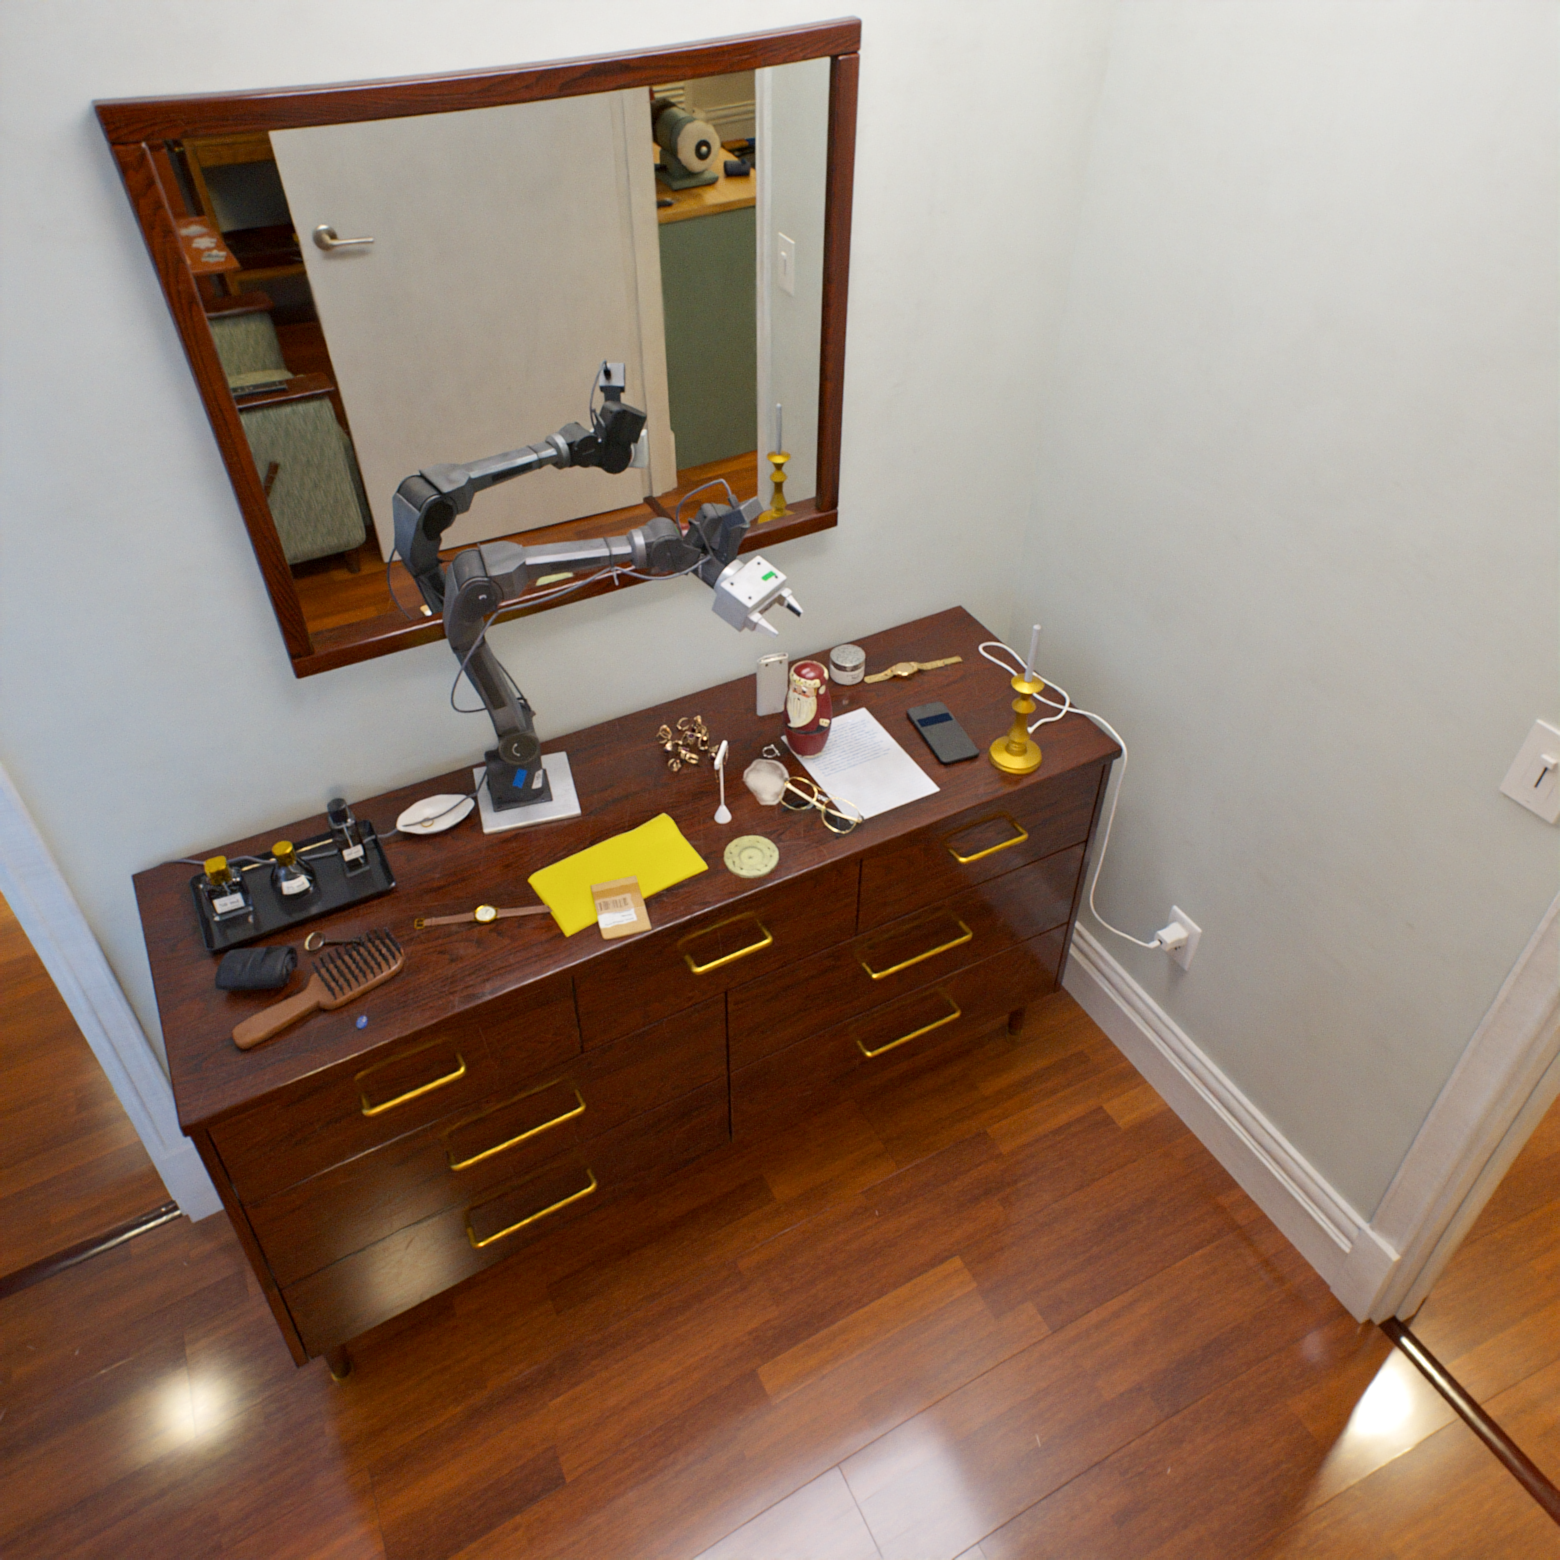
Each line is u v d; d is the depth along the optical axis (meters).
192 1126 1.630
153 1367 2.275
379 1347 2.278
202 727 1.880
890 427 2.152
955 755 2.113
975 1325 2.290
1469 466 1.627
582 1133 2.069
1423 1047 1.991
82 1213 2.483
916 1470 2.127
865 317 2.001
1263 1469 2.143
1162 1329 2.292
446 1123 1.886
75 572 1.674
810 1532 2.067
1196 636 2.127
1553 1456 2.181
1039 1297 2.326
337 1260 1.956
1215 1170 2.512
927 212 1.948
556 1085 1.961
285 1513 2.108
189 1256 2.412
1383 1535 2.089
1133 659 2.288
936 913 2.193
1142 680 2.284
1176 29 1.834
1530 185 1.483
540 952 1.814
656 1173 2.247
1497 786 1.730
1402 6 1.556
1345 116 1.646
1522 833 1.723
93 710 1.792
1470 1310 2.338
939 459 2.247
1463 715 1.739
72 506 1.626
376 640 1.892
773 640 2.313
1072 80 1.942
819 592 2.297
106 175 1.452
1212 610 2.077
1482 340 1.570
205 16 1.414
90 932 1.984
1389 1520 2.103
